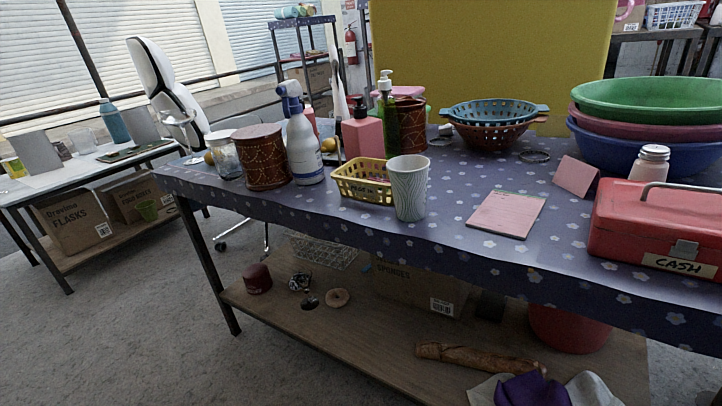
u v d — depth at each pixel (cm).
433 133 108.7
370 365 96.3
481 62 123.7
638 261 46.6
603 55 112.2
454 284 100.3
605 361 89.7
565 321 86.6
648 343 118.6
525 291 51.9
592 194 65.2
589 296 47.0
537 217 60.3
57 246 197.3
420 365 94.6
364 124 80.6
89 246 192.9
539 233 56.2
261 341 138.1
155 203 213.5
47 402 124.3
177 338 144.5
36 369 138.2
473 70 125.7
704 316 40.1
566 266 48.6
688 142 60.5
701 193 49.0
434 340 101.2
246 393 118.8
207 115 568.6
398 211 63.8
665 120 59.9
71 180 170.7
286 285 130.5
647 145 56.0
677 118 58.9
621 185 53.5
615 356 90.6
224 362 131.1
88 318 161.6
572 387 82.5
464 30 120.6
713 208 45.5
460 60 125.5
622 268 47.1
